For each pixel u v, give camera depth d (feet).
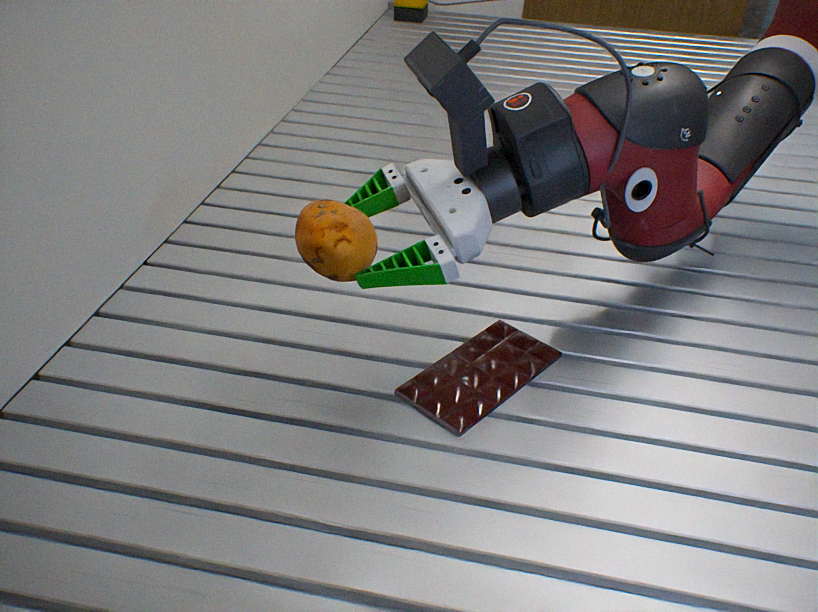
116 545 1.743
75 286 2.337
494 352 2.348
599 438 2.080
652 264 2.890
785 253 2.983
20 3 1.927
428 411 2.114
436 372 2.238
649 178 2.101
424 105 4.210
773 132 2.573
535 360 2.308
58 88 2.120
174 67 2.747
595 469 1.986
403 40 5.269
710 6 9.198
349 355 2.367
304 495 1.870
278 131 3.810
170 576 1.667
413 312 2.542
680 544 1.844
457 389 2.179
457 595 1.657
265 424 2.071
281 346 2.359
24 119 2.001
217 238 2.897
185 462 1.945
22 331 2.119
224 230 2.951
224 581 1.662
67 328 2.328
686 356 2.404
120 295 2.554
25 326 2.129
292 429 2.059
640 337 2.502
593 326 2.520
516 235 3.016
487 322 2.512
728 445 2.079
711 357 2.405
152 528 1.771
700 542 1.821
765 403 2.231
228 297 2.571
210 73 3.041
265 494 1.868
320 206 2.028
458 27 5.616
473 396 2.163
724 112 2.563
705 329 2.531
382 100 4.248
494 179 2.027
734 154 2.487
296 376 2.244
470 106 1.831
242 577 1.717
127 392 2.180
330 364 2.296
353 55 4.929
